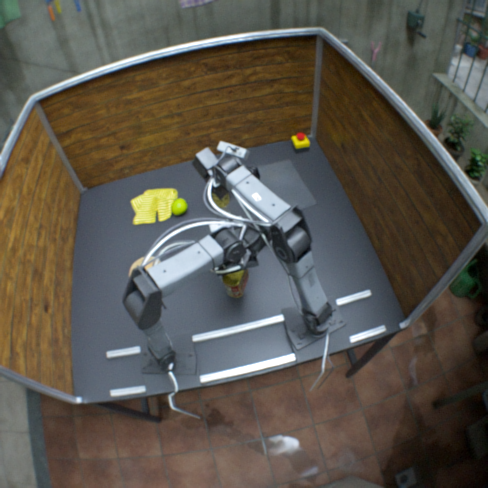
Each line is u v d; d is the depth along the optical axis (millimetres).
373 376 1814
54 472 1453
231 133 1485
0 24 818
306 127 1558
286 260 811
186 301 1158
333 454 1574
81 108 1142
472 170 1697
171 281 682
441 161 688
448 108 1967
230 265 841
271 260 1237
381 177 1052
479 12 3837
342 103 1184
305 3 1470
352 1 1484
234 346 1064
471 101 1806
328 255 1238
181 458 1586
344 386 1797
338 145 1345
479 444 1399
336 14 1552
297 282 873
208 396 1800
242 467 1558
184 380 978
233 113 1396
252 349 1056
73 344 1067
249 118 1439
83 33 1284
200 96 1280
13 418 1629
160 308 699
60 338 997
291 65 1252
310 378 1838
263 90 1331
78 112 1151
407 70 1961
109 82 1096
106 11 1232
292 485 1485
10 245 805
